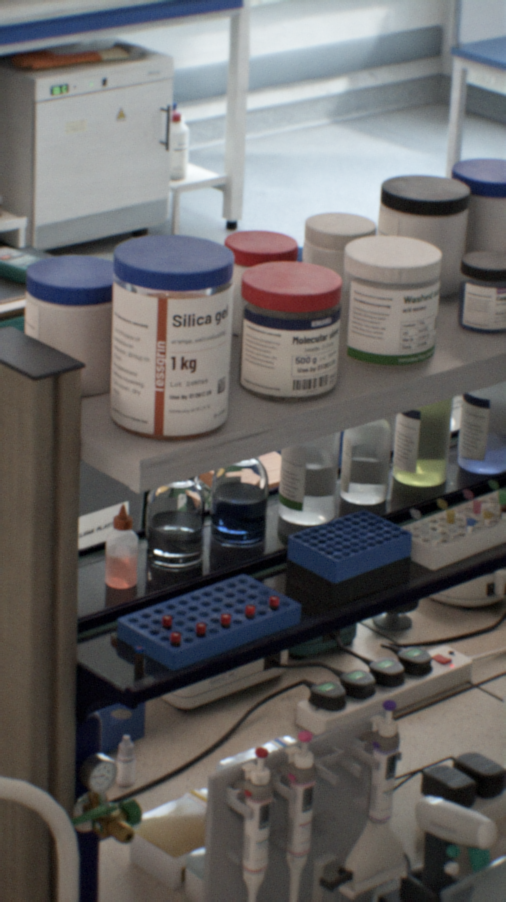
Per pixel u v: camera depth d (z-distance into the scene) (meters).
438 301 3.083
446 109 9.790
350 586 2.915
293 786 2.730
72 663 2.734
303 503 3.092
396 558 2.955
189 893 2.990
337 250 2.976
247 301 2.732
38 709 2.723
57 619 2.704
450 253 3.076
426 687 3.483
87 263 2.766
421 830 3.169
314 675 3.541
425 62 9.802
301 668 3.558
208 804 2.716
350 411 2.759
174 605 2.838
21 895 2.826
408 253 2.848
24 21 7.392
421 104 9.839
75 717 2.768
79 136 7.732
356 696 3.418
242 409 2.730
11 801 2.794
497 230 3.145
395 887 3.044
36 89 7.558
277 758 2.755
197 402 2.624
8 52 7.416
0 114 7.732
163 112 7.929
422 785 3.184
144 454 2.604
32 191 7.708
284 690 3.429
